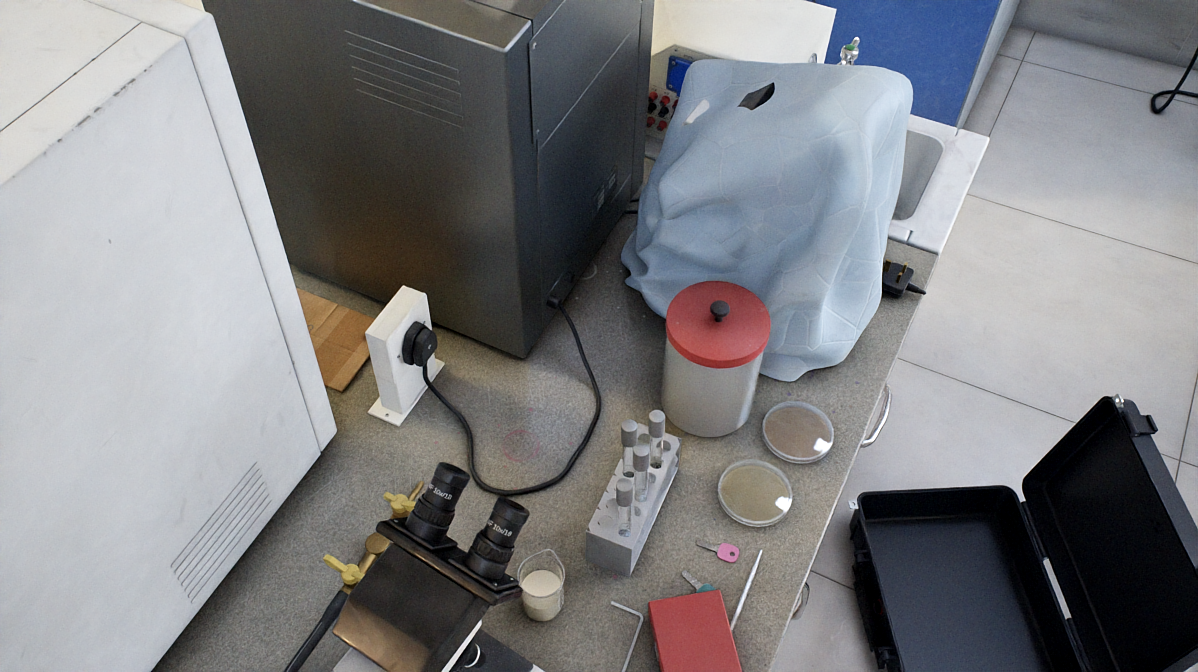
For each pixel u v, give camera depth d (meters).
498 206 1.337
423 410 1.512
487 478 1.446
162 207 0.996
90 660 1.150
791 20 1.764
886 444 2.495
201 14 0.968
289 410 1.322
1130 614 2.052
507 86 1.189
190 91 0.977
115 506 1.092
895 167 1.424
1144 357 2.657
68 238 0.911
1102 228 2.916
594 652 1.303
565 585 1.354
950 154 1.830
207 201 1.049
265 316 1.204
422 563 0.986
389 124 1.322
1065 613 2.257
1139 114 3.190
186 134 0.991
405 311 1.409
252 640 1.310
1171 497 1.947
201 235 1.058
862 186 1.299
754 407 1.520
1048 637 2.195
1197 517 2.397
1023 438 2.511
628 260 1.630
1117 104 3.217
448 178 1.343
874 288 1.512
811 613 2.244
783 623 1.328
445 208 1.388
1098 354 2.661
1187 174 3.040
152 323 1.040
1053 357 2.654
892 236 1.718
